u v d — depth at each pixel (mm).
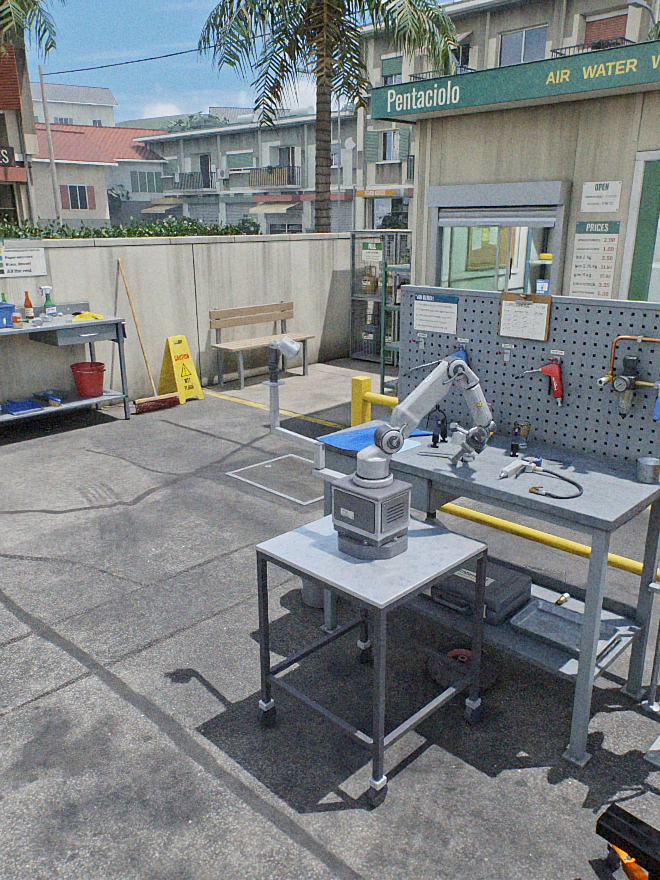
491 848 2027
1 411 5710
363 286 8625
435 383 2191
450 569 2187
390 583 2067
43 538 3971
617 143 4704
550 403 2659
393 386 6610
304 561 2201
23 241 5887
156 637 3026
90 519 4215
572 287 5110
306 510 4325
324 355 8750
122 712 2578
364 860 1989
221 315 7350
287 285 8077
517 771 2300
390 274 9058
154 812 2151
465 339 2850
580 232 4987
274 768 2313
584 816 2134
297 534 2388
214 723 2518
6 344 5962
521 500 2233
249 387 7451
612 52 4193
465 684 2410
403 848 2026
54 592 3401
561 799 2194
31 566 3655
